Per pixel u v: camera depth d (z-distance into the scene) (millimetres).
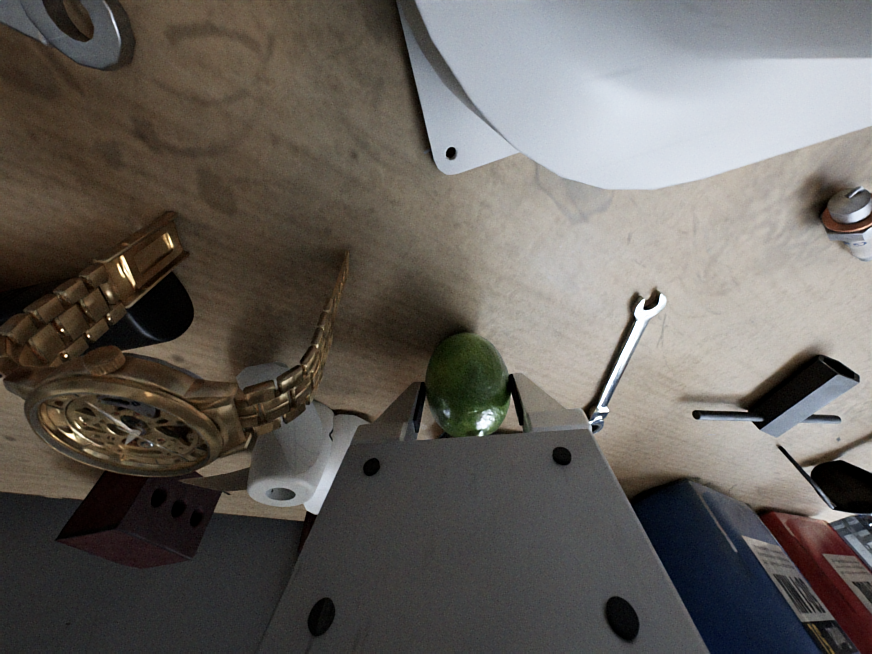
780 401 262
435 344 197
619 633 58
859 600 419
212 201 131
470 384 147
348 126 120
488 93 54
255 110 114
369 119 119
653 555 69
